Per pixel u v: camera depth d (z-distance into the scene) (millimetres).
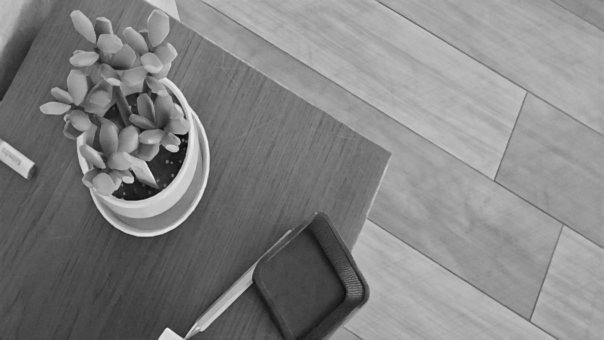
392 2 1572
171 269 724
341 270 691
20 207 735
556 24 1567
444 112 1523
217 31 1552
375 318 1432
